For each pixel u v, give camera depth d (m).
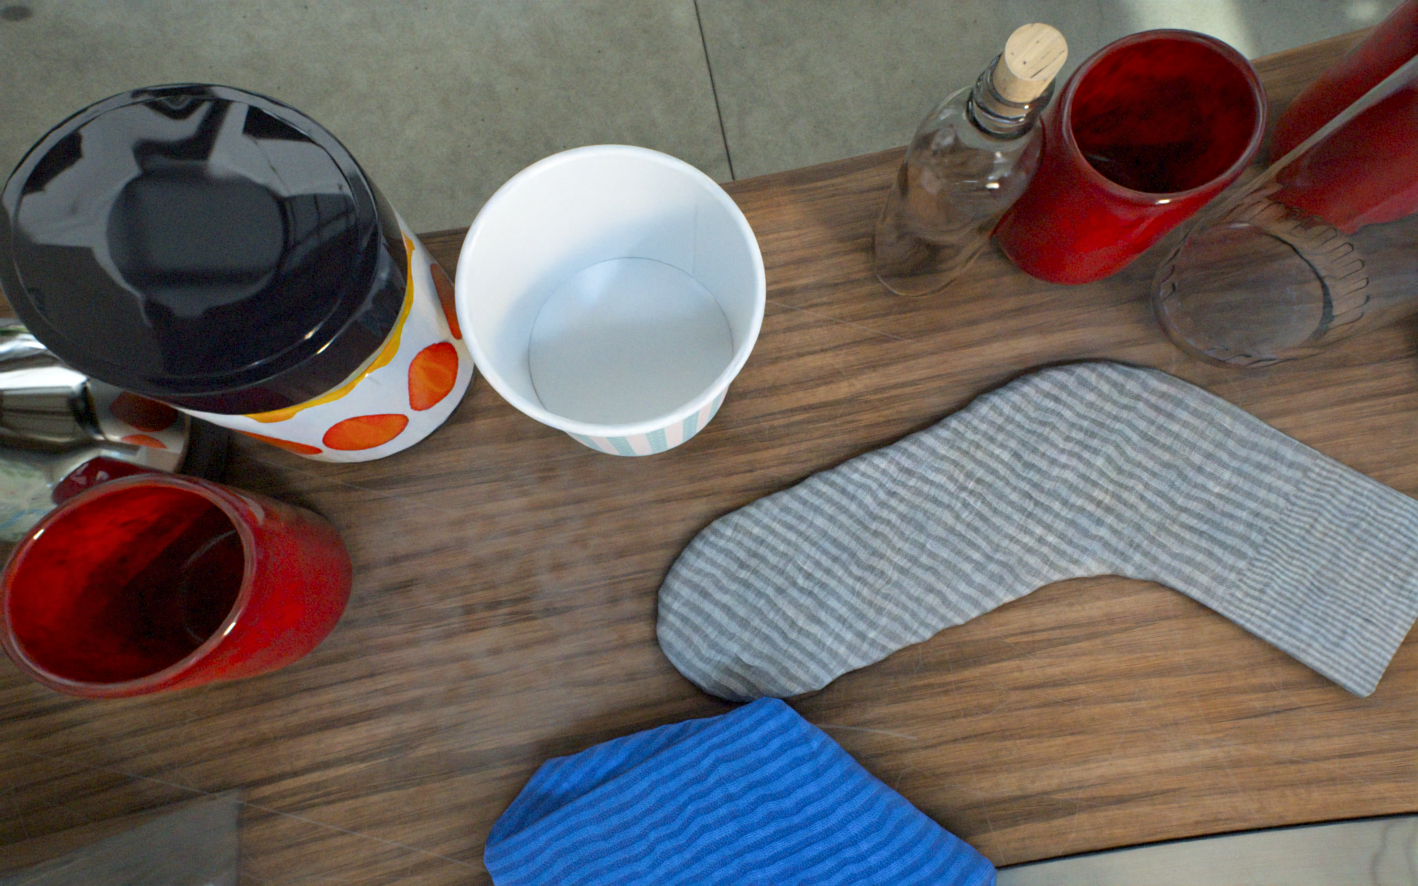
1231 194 0.299
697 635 0.257
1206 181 0.252
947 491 0.269
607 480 0.274
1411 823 0.253
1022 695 0.259
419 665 0.260
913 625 0.259
